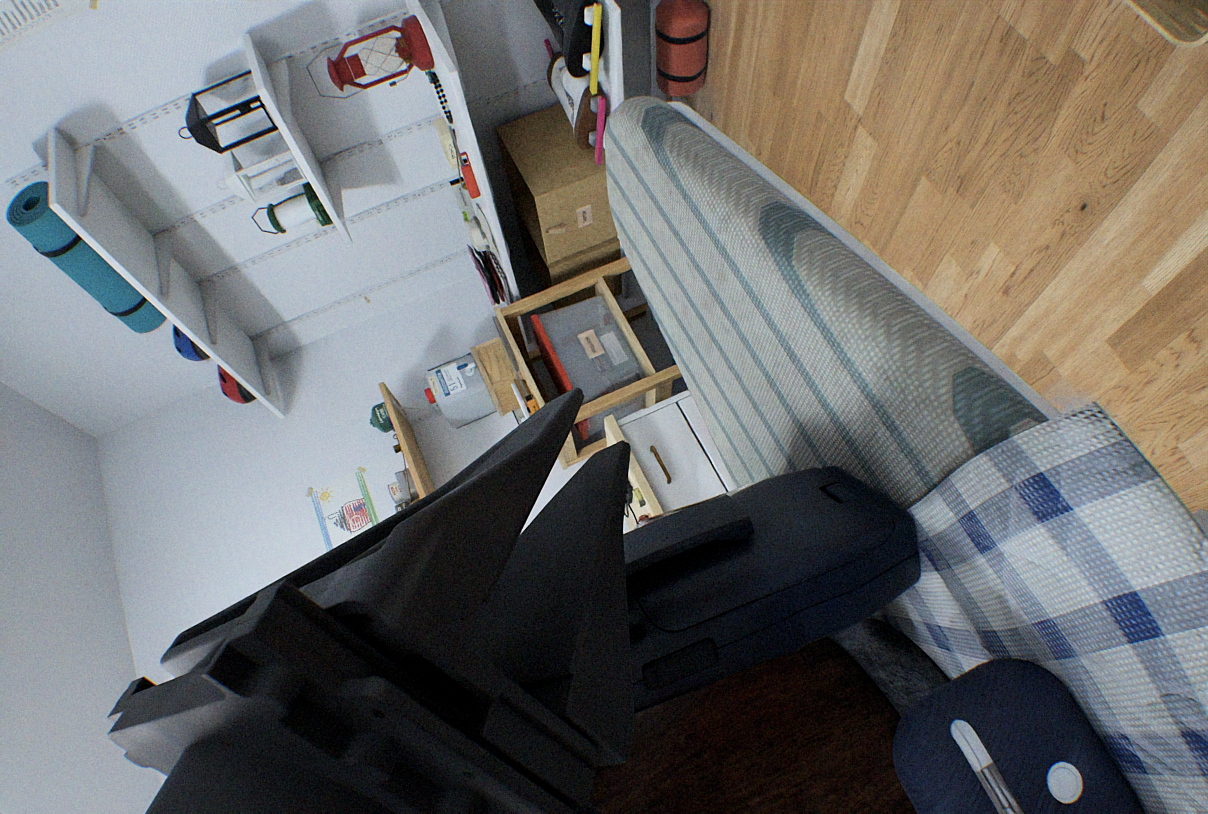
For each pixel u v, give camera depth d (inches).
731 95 76.26
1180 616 4.63
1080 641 5.75
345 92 72.53
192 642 5.89
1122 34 32.64
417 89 76.25
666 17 71.36
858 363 7.72
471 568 4.85
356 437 98.62
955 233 52.70
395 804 4.47
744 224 9.13
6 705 62.31
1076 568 5.47
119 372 91.75
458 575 4.73
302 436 99.08
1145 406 41.99
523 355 98.85
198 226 78.32
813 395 9.17
